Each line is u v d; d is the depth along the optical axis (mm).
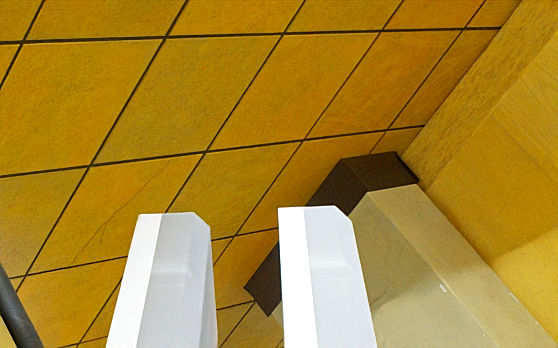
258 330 3427
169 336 124
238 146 2532
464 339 2656
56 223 2375
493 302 2706
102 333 2875
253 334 3429
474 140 2876
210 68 2243
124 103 2178
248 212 2801
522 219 2801
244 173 2640
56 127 2121
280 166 2710
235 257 2955
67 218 2379
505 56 2780
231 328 3301
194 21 2100
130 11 1982
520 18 2740
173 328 125
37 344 891
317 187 2902
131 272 140
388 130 2880
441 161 2942
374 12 2412
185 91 2258
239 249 2932
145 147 2334
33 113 2053
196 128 2383
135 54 2081
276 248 3029
